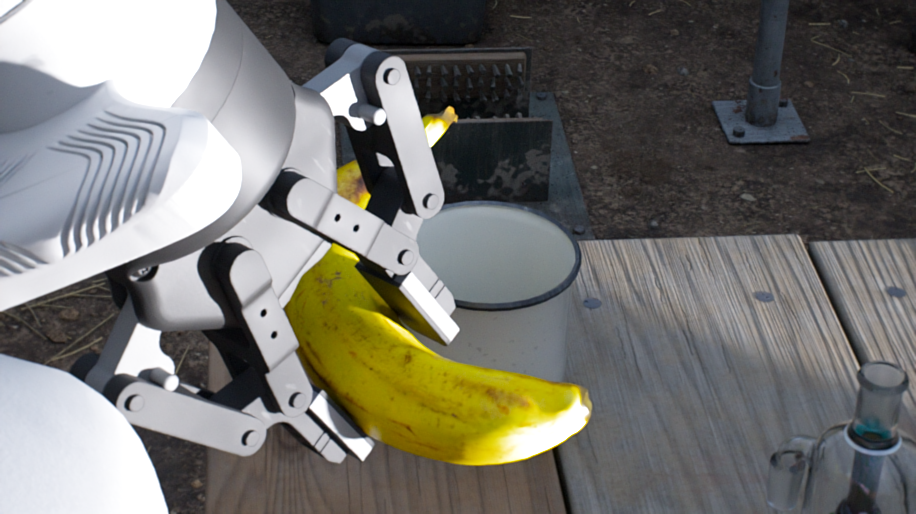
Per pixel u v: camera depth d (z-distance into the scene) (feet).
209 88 1.613
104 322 7.538
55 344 7.403
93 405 0.553
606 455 2.853
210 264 1.779
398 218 1.957
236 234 1.792
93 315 7.565
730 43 9.805
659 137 8.950
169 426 1.795
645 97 9.282
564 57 9.614
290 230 1.838
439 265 2.972
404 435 1.942
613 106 9.193
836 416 2.953
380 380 1.962
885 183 8.672
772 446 2.885
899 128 9.114
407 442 1.947
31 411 0.525
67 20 1.501
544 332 2.794
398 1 9.503
